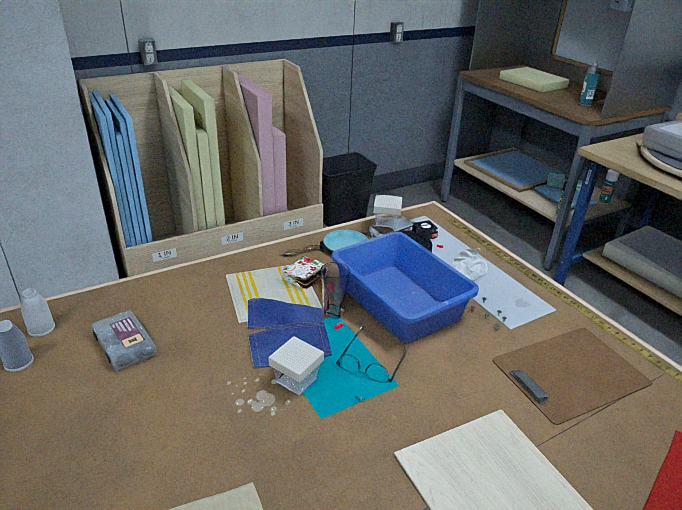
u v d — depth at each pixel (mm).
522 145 3968
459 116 3497
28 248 2424
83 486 1023
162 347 1354
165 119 2748
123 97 2720
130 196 2562
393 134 3735
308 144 3029
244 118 2780
